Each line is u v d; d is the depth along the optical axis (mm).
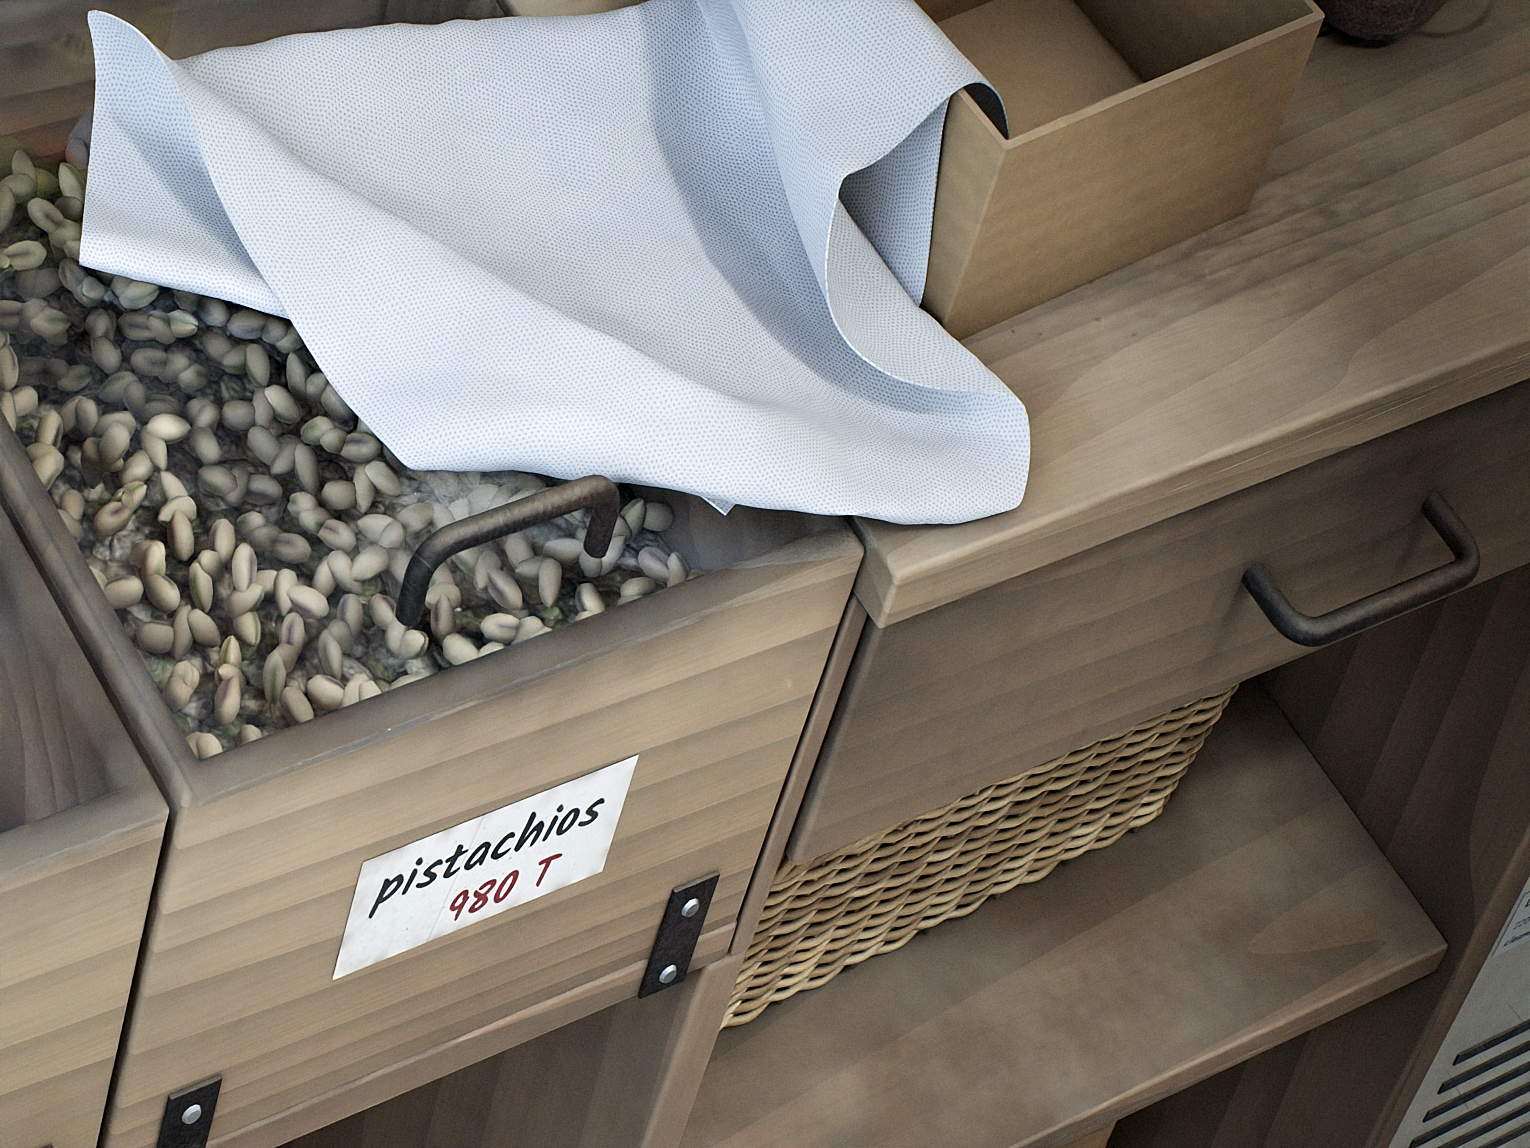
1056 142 1575
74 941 1435
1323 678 2166
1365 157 1737
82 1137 1519
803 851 1666
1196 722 2064
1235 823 2146
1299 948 2106
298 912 1501
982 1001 2045
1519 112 1775
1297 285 1683
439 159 1609
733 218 1633
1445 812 2111
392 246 1548
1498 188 1743
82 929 1433
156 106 1587
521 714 1497
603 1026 1772
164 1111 1538
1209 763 2166
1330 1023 2220
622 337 1572
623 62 1652
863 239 1622
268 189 1556
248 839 1453
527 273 1583
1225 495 1641
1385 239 1710
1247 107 1647
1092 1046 2043
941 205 1593
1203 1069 2059
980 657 1642
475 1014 1616
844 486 1540
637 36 1661
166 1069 1520
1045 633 1658
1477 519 1801
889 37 1580
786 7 1598
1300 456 1653
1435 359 1674
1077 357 1632
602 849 1587
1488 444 1761
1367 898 2135
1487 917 2104
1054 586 1638
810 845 1665
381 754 1464
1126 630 1693
